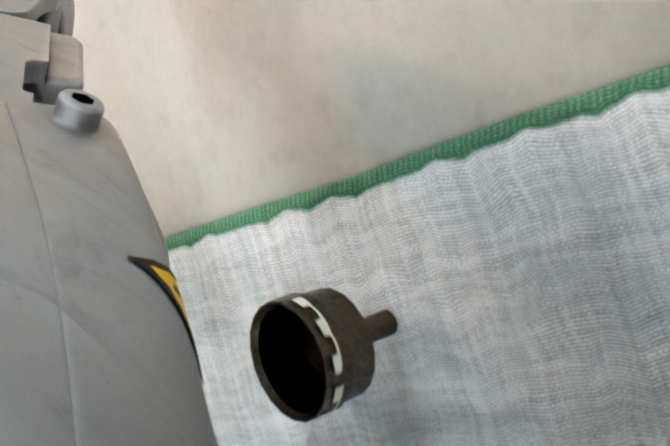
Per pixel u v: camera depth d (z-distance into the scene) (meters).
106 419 0.123
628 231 0.216
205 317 0.319
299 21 0.276
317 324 0.244
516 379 0.240
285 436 0.300
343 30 0.266
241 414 0.313
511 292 0.238
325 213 0.277
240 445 0.315
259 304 0.301
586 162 0.221
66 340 0.128
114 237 0.143
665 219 0.210
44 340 0.127
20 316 0.128
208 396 0.323
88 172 0.153
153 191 0.331
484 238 0.242
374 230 0.265
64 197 0.146
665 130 0.207
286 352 0.262
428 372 0.259
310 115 0.278
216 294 0.314
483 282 0.244
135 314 0.134
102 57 0.342
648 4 0.207
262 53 0.288
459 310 0.250
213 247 0.312
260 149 0.293
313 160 0.279
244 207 0.301
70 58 0.205
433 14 0.245
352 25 0.263
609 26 0.214
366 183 0.265
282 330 0.261
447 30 0.243
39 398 0.122
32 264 0.134
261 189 0.295
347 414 0.281
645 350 0.216
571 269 0.226
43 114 0.164
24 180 0.147
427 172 0.251
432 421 0.260
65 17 0.238
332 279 0.278
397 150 0.258
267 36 0.285
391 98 0.257
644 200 0.212
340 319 0.247
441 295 0.253
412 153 0.255
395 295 0.263
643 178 0.212
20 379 0.123
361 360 0.246
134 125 0.334
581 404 0.229
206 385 0.323
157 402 0.127
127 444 0.122
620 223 0.217
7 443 0.118
